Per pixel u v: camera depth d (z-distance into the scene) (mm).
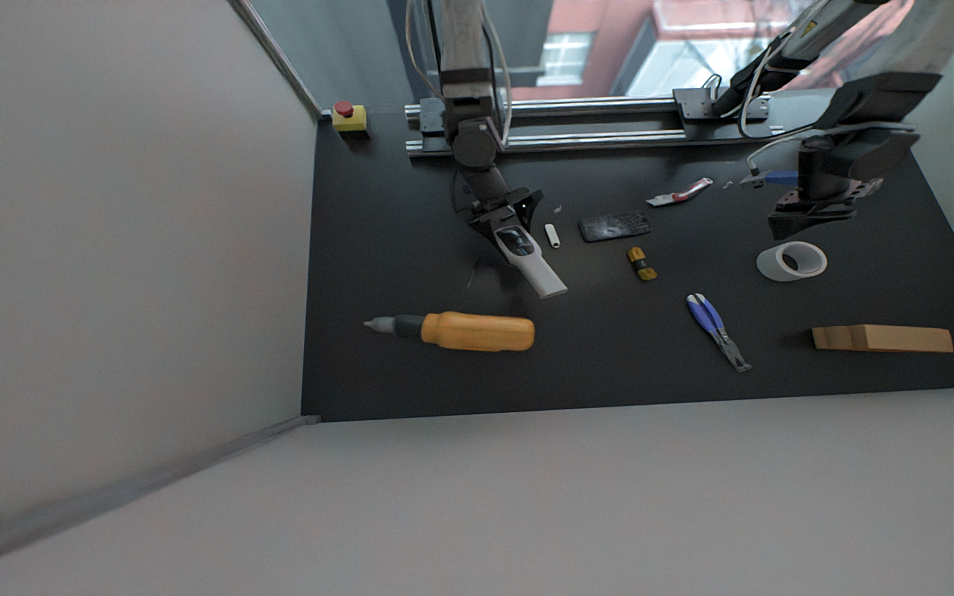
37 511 237
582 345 618
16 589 174
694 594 147
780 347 618
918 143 723
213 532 222
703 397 593
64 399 258
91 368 277
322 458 374
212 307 410
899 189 710
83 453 267
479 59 389
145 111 346
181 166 384
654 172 720
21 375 235
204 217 410
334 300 641
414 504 248
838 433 368
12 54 245
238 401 440
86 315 277
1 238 231
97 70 303
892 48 378
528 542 192
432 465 332
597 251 670
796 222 534
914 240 678
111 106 312
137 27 345
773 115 762
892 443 327
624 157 731
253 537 213
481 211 546
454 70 394
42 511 236
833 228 685
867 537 181
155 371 332
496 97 427
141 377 318
